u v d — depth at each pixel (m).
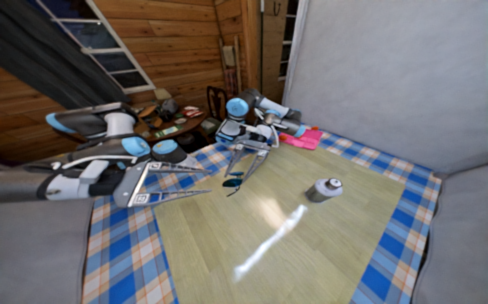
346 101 0.648
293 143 0.742
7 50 0.807
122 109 0.366
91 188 0.204
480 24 0.320
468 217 0.339
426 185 0.504
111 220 0.457
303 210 0.451
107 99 1.306
